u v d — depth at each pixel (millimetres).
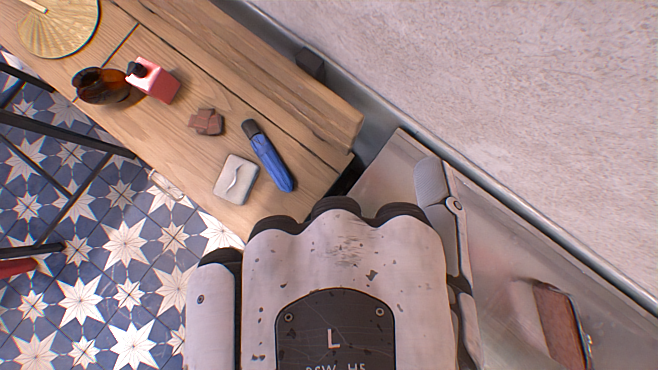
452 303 103
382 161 632
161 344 1449
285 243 104
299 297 93
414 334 84
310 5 442
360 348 82
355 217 107
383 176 629
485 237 613
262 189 1046
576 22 220
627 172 311
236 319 93
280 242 104
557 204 461
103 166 1392
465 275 118
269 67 607
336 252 99
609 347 589
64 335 1464
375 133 737
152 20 1109
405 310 88
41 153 1544
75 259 1494
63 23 1112
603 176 341
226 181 1001
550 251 565
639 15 191
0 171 1542
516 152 416
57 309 1475
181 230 1492
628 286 530
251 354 85
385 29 376
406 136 574
